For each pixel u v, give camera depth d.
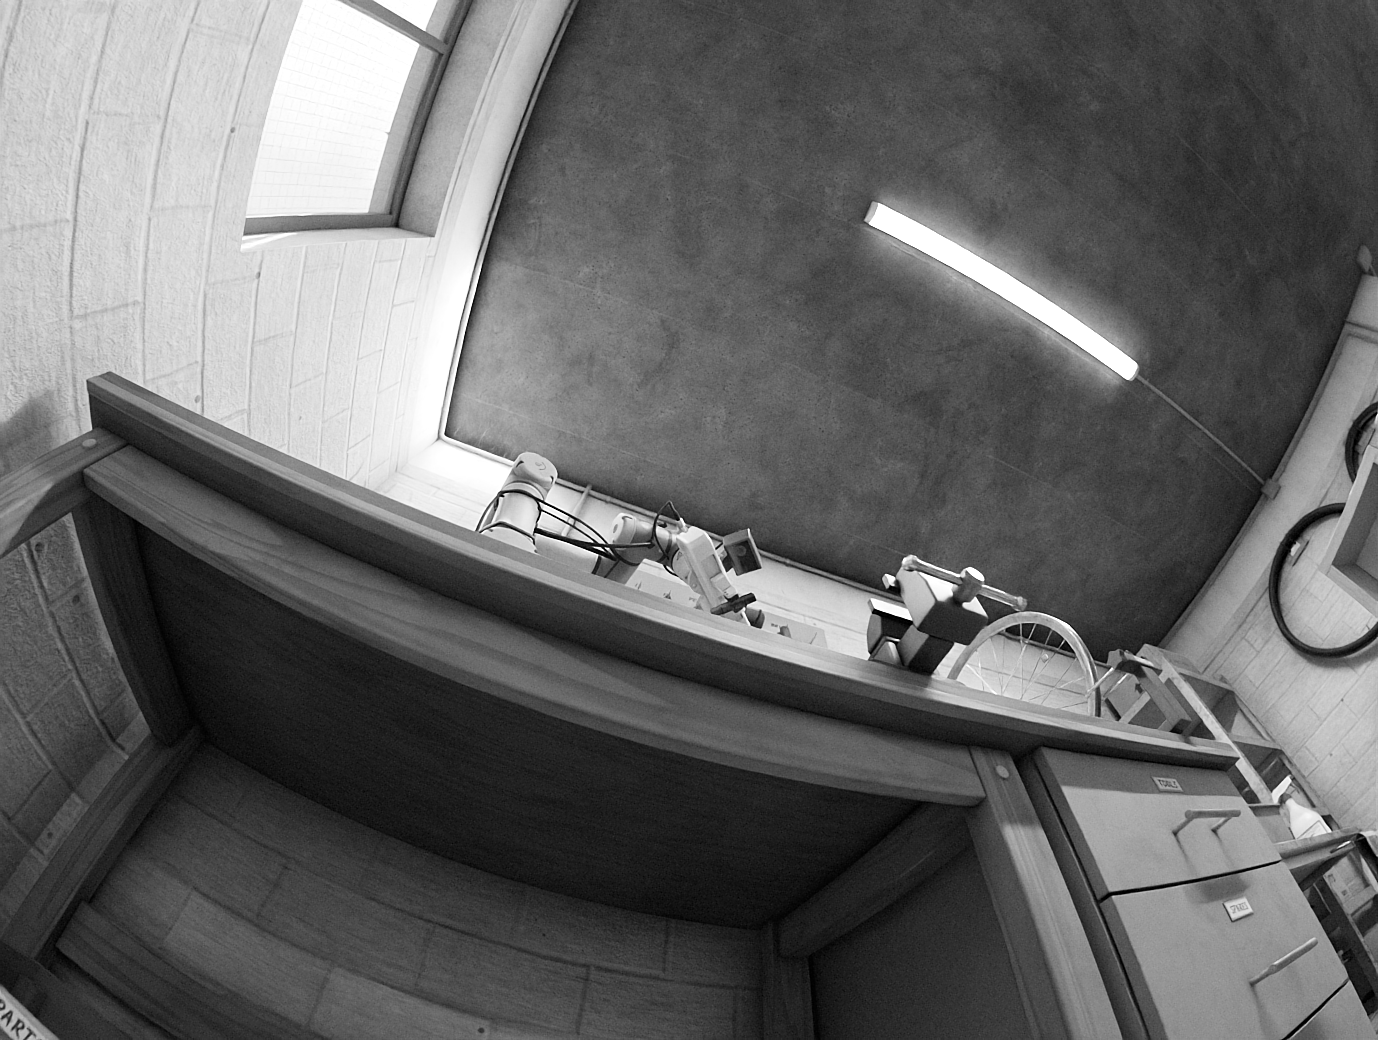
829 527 2.026
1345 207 1.251
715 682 0.498
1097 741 0.558
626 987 0.633
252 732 0.600
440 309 1.469
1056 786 0.495
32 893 0.224
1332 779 1.114
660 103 1.398
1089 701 0.847
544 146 1.452
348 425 1.188
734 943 0.759
